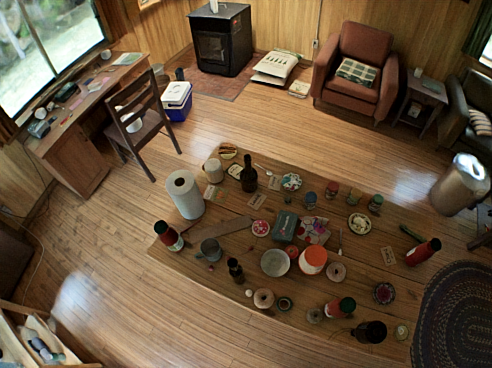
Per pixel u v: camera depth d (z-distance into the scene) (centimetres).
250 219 114.4
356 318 90.4
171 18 281.2
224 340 148.8
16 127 148.6
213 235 111.2
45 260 173.8
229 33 244.7
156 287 167.6
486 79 183.3
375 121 243.9
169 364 138.3
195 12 240.6
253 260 105.3
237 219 115.2
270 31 293.1
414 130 247.8
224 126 250.3
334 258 104.7
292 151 231.4
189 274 102.1
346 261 103.7
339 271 99.6
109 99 136.3
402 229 107.8
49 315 147.1
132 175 220.9
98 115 244.6
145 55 203.4
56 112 167.9
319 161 225.1
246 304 95.4
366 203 118.6
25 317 143.4
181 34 314.4
